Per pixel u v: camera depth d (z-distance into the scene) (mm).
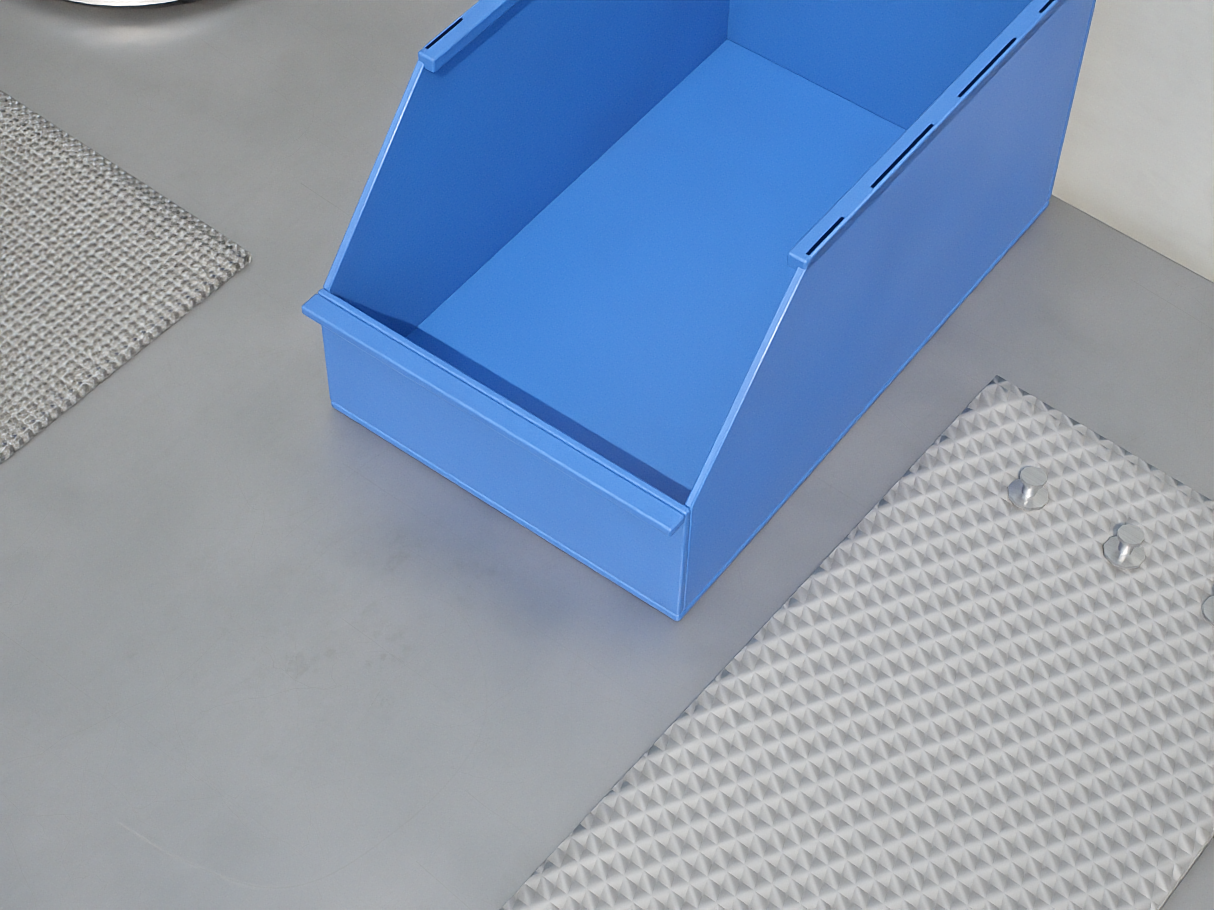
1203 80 828
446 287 845
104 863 712
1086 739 731
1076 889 699
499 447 767
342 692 751
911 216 760
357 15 950
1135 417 827
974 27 851
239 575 779
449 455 792
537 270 860
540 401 822
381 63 933
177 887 707
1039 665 748
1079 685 744
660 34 887
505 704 749
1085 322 854
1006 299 860
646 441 811
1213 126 839
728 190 887
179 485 801
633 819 711
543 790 730
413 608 772
